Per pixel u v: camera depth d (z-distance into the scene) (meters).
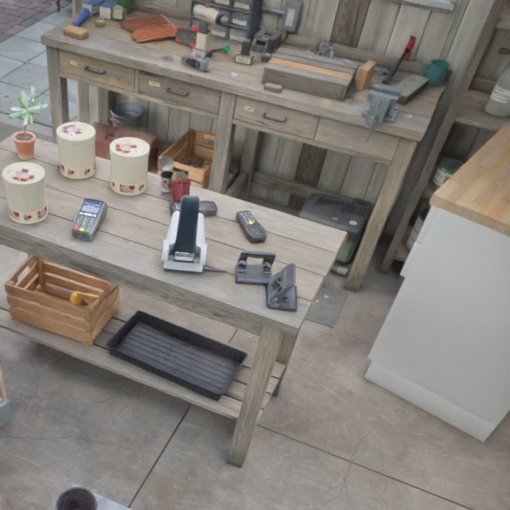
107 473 2.482
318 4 2.949
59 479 2.453
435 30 2.819
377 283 3.336
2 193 2.206
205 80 2.815
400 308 2.537
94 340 2.631
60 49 3.042
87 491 1.333
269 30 3.029
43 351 2.894
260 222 2.170
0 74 4.729
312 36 3.057
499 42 2.746
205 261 1.961
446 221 2.202
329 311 3.166
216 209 2.165
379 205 2.885
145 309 3.113
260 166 3.662
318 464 2.559
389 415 2.746
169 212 2.182
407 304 2.505
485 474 2.569
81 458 2.522
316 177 3.557
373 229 2.982
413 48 2.905
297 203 3.724
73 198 2.208
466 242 2.201
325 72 2.730
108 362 2.565
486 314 2.316
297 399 2.781
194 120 3.641
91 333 2.563
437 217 2.214
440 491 2.505
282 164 3.593
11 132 4.175
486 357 2.423
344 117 2.662
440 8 2.735
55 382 2.775
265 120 2.842
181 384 2.494
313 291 1.944
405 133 2.600
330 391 2.822
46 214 2.122
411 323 2.547
